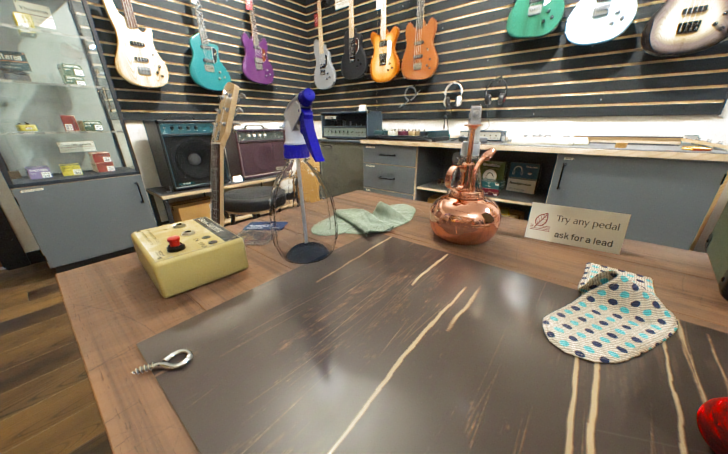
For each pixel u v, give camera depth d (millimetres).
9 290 1665
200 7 2279
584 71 1841
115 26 1935
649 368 208
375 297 295
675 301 287
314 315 268
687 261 369
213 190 798
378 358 218
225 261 327
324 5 2969
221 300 293
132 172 1968
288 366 212
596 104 1852
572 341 228
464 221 388
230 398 187
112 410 181
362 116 2899
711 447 150
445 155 2594
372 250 404
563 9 1730
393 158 2317
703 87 1562
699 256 382
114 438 165
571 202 1627
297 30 3124
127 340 240
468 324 254
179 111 2445
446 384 196
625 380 198
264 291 306
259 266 363
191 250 302
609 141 1857
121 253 2075
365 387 194
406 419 173
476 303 284
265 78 2844
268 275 341
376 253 394
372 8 2640
